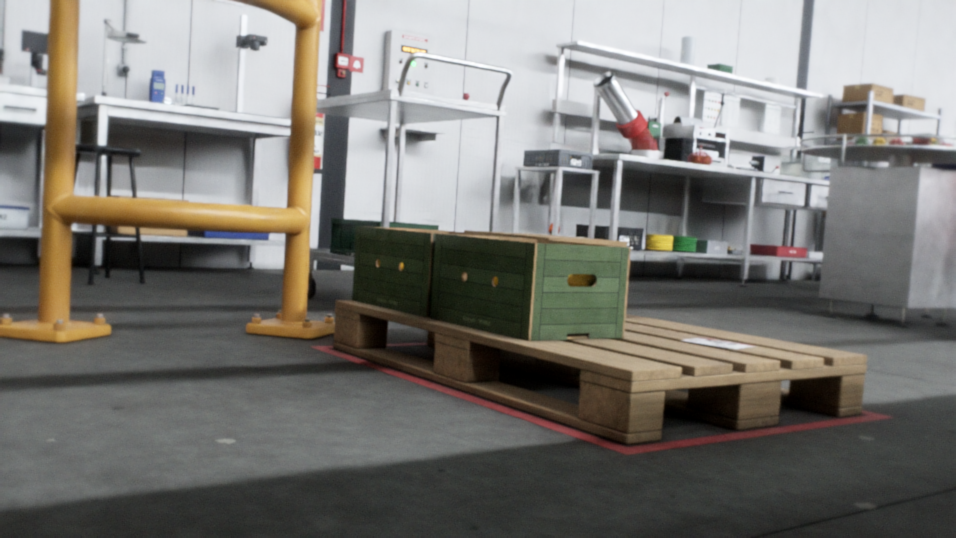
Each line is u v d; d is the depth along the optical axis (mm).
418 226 3935
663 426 1959
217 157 5589
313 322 3048
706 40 8044
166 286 4275
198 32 5457
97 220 2552
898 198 4646
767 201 7384
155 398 1907
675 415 2083
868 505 1472
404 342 2959
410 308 2482
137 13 5245
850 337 4009
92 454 1472
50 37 2557
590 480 1510
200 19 5457
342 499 1328
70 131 2588
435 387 2226
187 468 1430
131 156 4293
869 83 8728
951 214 4765
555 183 6783
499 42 6746
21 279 4159
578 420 1875
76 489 1295
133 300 3628
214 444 1580
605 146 7452
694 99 8020
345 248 4042
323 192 6019
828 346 3618
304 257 2962
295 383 2164
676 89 7877
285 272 2961
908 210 4603
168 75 5376
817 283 8629
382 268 2603
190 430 1664
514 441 1741
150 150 5353
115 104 4610
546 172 6692
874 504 1480
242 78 5486
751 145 8525
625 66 7505
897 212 4649
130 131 5279
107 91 5187
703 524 1322
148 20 5284
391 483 1421
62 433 1586
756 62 8464
